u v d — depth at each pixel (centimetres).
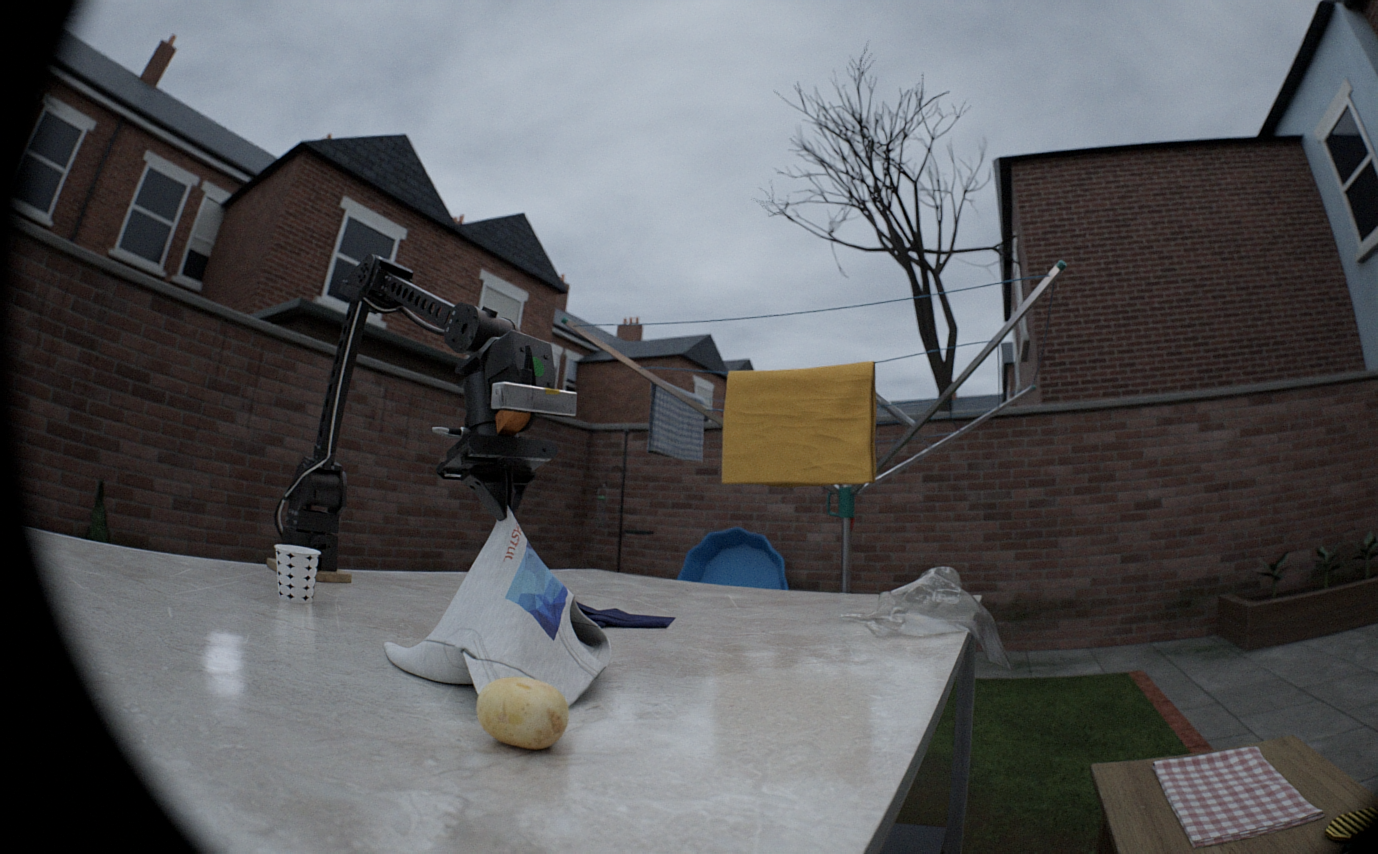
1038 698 257.2
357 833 18.4
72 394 147.3
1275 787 52.4
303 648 44.2
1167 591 338.5
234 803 15.8
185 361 212.6
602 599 111.7
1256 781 57.1
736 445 183.5
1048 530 385.0
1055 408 405.7
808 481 172.0
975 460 420.0
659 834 25.7
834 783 33.6
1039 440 406.4
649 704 49.7
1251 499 331.9
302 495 79.3
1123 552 359.7
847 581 216.1
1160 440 371.9
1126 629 341.6
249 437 245.9
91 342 159.7
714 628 90.4
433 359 448.3
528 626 48.7
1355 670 169.9
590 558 510.8
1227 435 352.2
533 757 33.9
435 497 371.2
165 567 53.3
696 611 106.2
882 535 428.0
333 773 23.5
